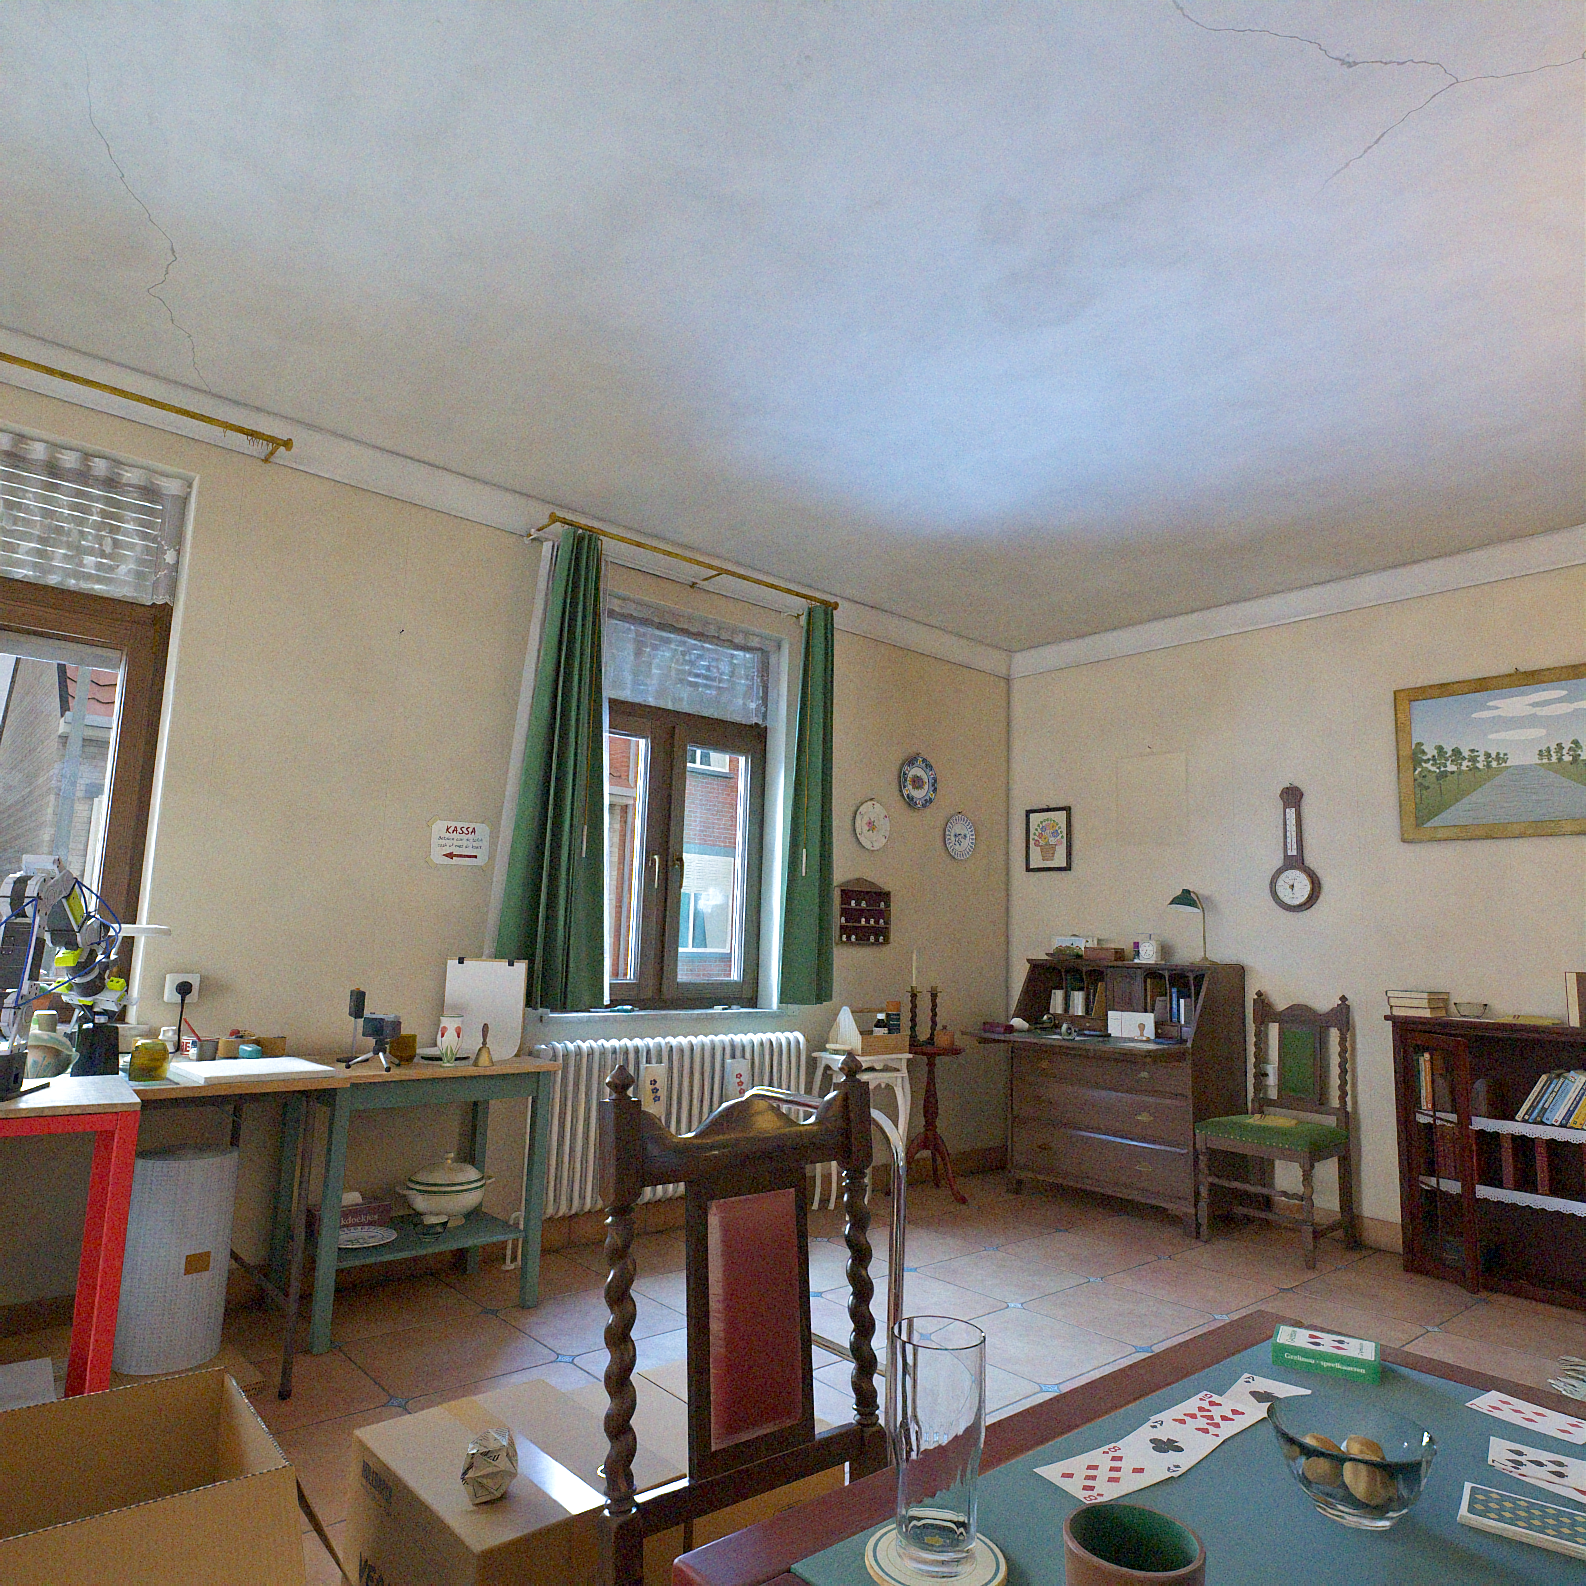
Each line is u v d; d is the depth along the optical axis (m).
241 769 3.270
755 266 2.523
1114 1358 2.959
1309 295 2.567
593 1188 3.813
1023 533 4.095
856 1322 1.334
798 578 4.684
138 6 1.859
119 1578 0.933
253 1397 2.545
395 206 2.353
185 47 1.943
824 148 2.141
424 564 3.713
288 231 2.449
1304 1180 3.906
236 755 3.264
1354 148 2.096
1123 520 3.942
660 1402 1.634
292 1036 3.299
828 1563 0.676
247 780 3.278
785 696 4.779
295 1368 2.719
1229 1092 4.508
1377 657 4.421
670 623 4.432
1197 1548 0.549
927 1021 5.196
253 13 1.866
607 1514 1.097
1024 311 2.667
